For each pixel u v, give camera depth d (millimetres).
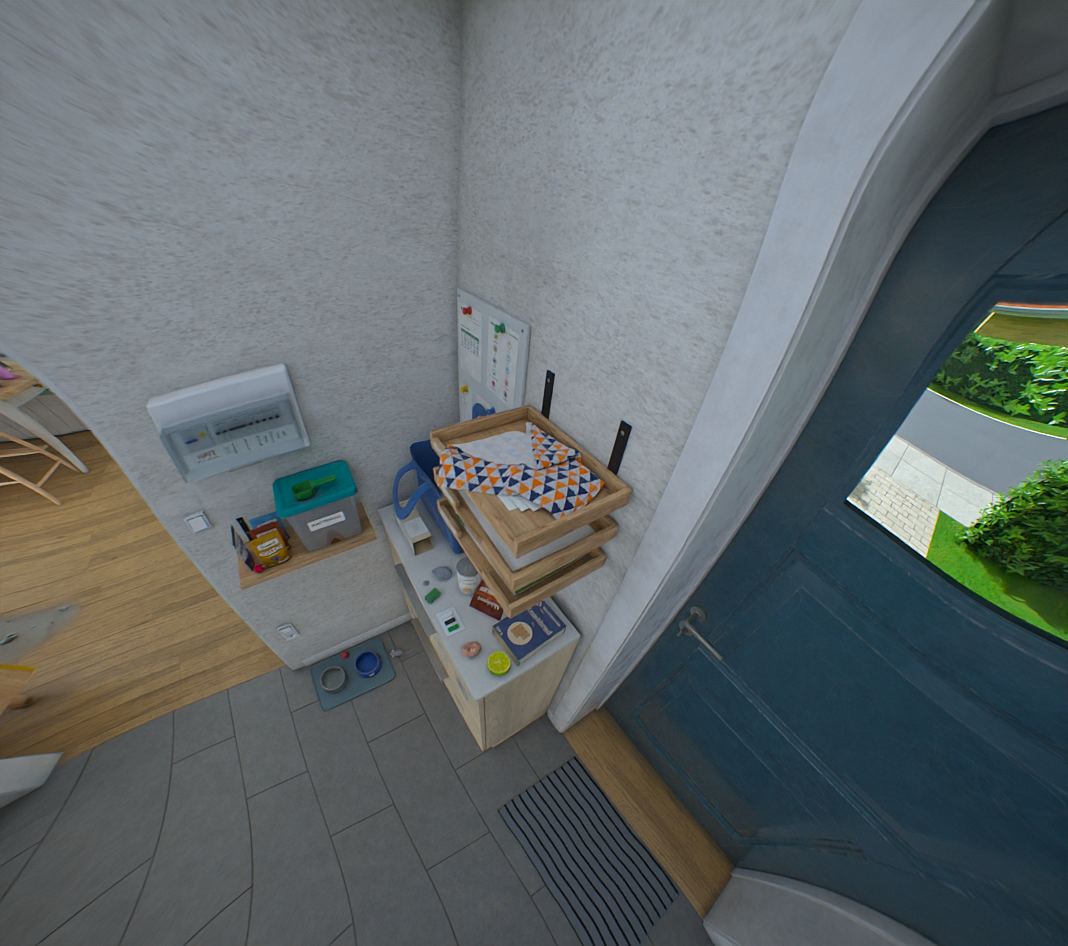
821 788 743
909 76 226
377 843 1151
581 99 471
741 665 896
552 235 646
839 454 565
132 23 450
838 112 254
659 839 1241
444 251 942
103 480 2383
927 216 361
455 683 1225
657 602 789
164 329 652
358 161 687
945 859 575
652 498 666
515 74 551
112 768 1171
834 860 762
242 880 1001
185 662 1533
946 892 586
